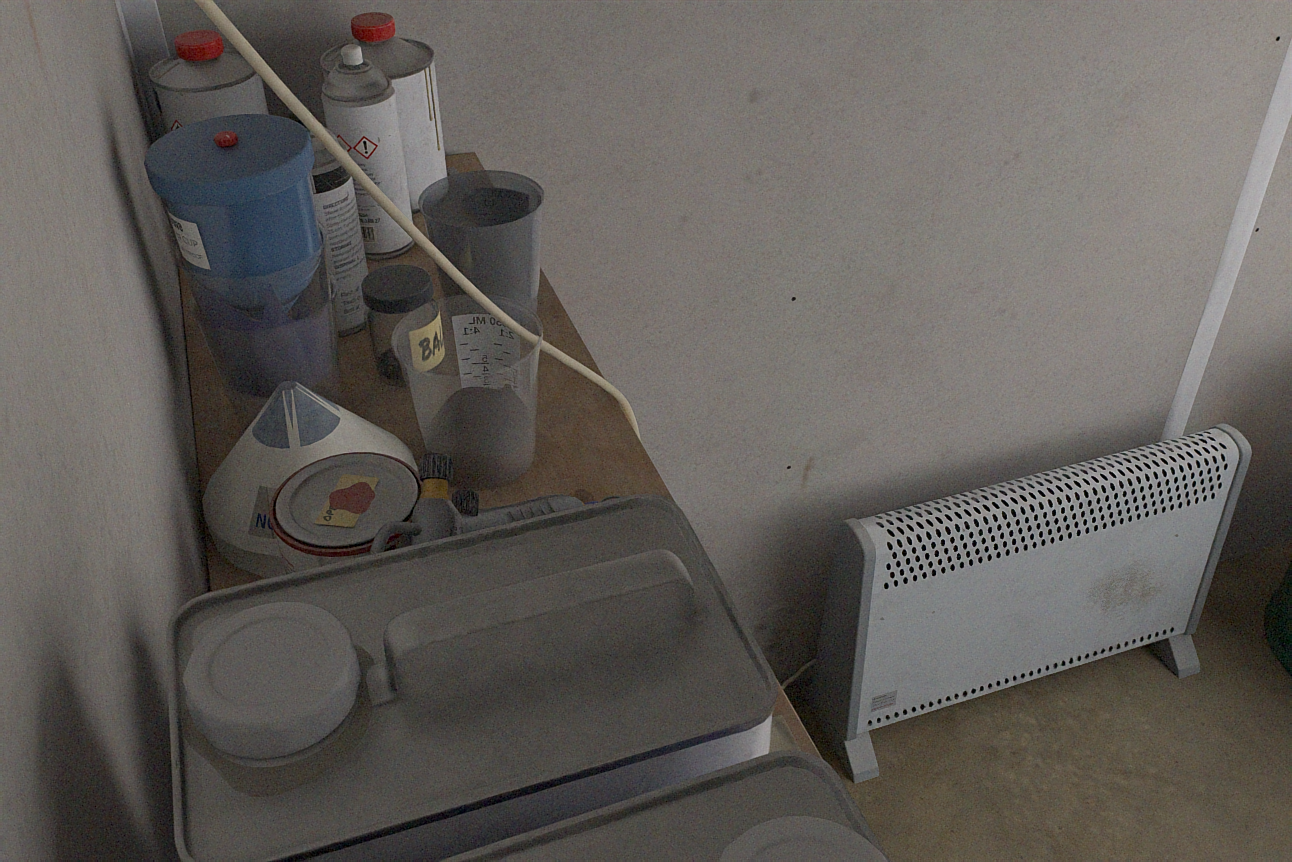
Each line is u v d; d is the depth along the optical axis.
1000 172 1.619
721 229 1.516
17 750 0.300
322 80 1.237
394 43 1.156
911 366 1.775
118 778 0.407
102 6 0.966
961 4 1.447
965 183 1.609
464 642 0.376
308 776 0.336
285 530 0.699
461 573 0.401
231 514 0.806
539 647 0.375
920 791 1.965
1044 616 1.982
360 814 0.327
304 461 0.798
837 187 1.541
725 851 0.293
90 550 0.444
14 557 0.338
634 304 1.537
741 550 1.881
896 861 1.864
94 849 0.354
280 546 0.711
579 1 1.283
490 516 0.734
